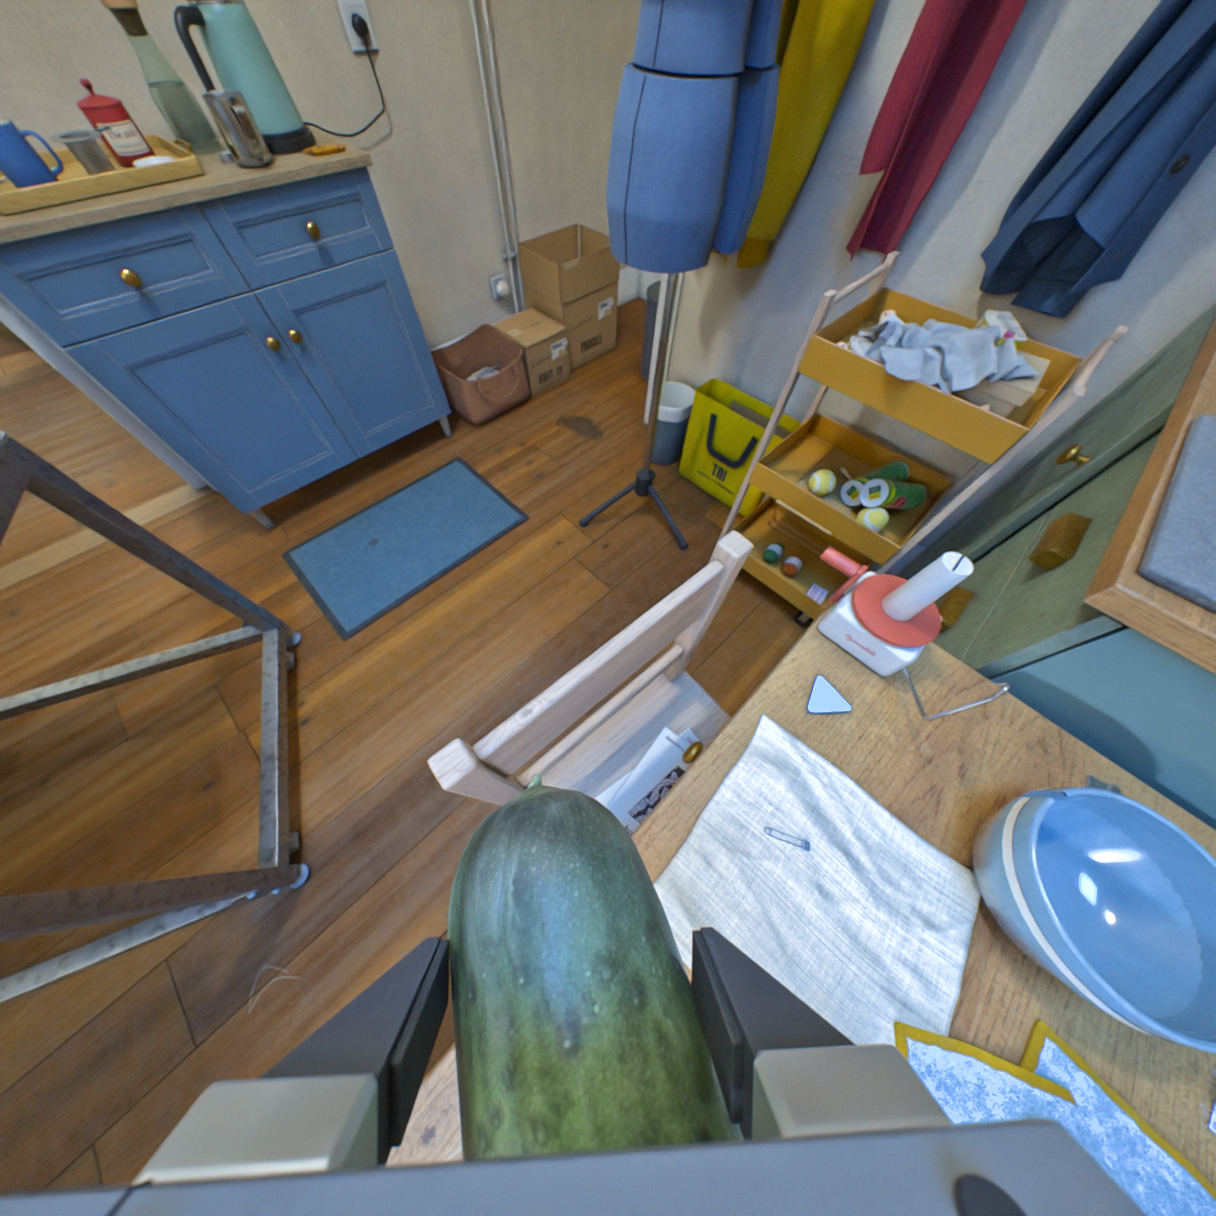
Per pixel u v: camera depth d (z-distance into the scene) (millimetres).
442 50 1274
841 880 335
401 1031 67
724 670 1244
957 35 692
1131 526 367
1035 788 375
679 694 734
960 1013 296
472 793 348
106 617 1299
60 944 889
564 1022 69
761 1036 66
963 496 757
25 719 1132
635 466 1702
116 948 800
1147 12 590
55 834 994
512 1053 68
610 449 1754
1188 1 518
